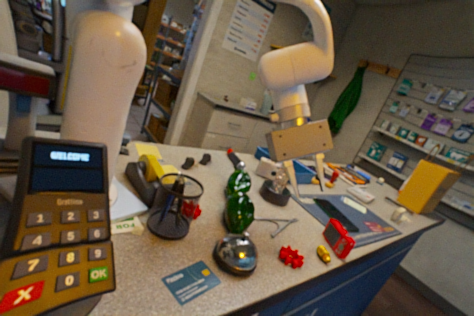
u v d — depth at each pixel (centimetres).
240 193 59.4
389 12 272.8
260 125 258.1
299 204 82.2
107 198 28.1
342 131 305.2
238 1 217.0
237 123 239.5
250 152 269.2
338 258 61.8
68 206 25.2
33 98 46.0
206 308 36.4
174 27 667.3
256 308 42.0
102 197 27.7
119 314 31.0
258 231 59.6
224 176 80.5
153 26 438.4
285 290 45.7
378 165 255.2
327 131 56.9
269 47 258.7
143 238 44.3
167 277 38.7
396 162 244.8
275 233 60.4
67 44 214.4
